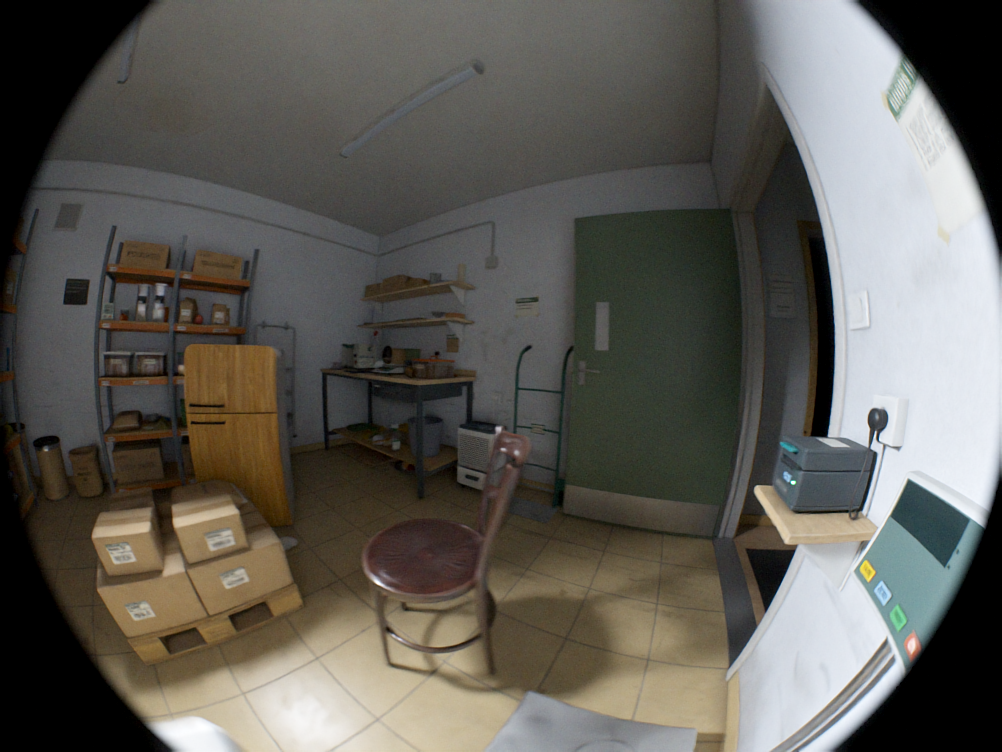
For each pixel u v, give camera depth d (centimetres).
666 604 90.1
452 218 265.5
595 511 168.0
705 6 39.6
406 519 164.8
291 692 37.8
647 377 154.9
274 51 60.6
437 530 89.8
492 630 84.8
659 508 148.7
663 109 113.5
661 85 96.3
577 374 175.1
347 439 302.5
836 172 29.7
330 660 57.0
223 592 51.6
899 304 19.7
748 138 72.8
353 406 310.9
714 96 90.6
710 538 131.7
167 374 128.0
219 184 152.9
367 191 220.5
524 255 225.5
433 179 210.6
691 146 138.0
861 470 26.1
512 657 71.6
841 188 30.1
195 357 99.2
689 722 31.9
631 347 159.3
